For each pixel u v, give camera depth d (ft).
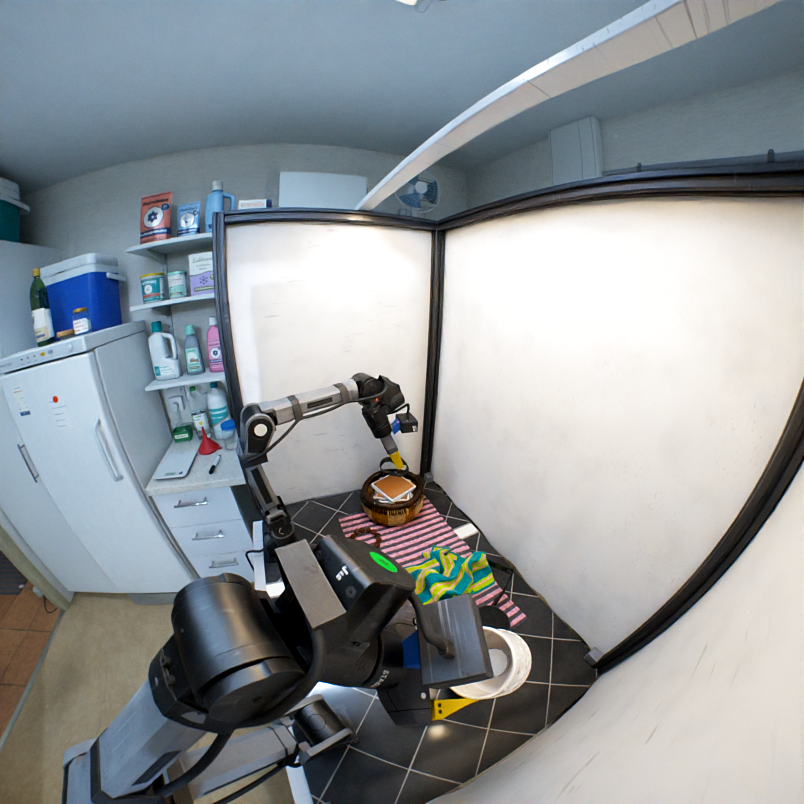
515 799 0.278
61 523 2.200
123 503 2.539
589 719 0.542
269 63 1.419
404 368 2.798
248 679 0.232
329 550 0.493
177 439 3.944
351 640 0.454
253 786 0.325
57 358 1.795
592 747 0.325
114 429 2.362
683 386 0.840
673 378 0.886
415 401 2.991
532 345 1.706
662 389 0.948
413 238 2.341
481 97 2.155
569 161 2.495
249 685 0.228
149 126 1.713
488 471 2.335
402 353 2.733
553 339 1.530
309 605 0.390
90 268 2.024
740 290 0.515
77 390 1.916
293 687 0.299
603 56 0.238
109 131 1.399
